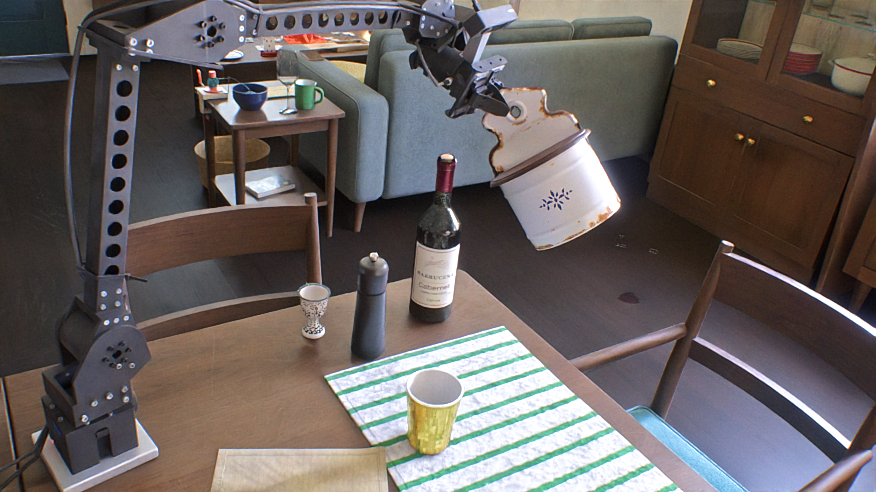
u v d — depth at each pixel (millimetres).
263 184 2979
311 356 1153
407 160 2999
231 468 935
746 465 2081
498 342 1226
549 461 995
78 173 3339
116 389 880
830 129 2807
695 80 3294
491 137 3181
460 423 1045
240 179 2686
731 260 1394
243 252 1423
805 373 2499
